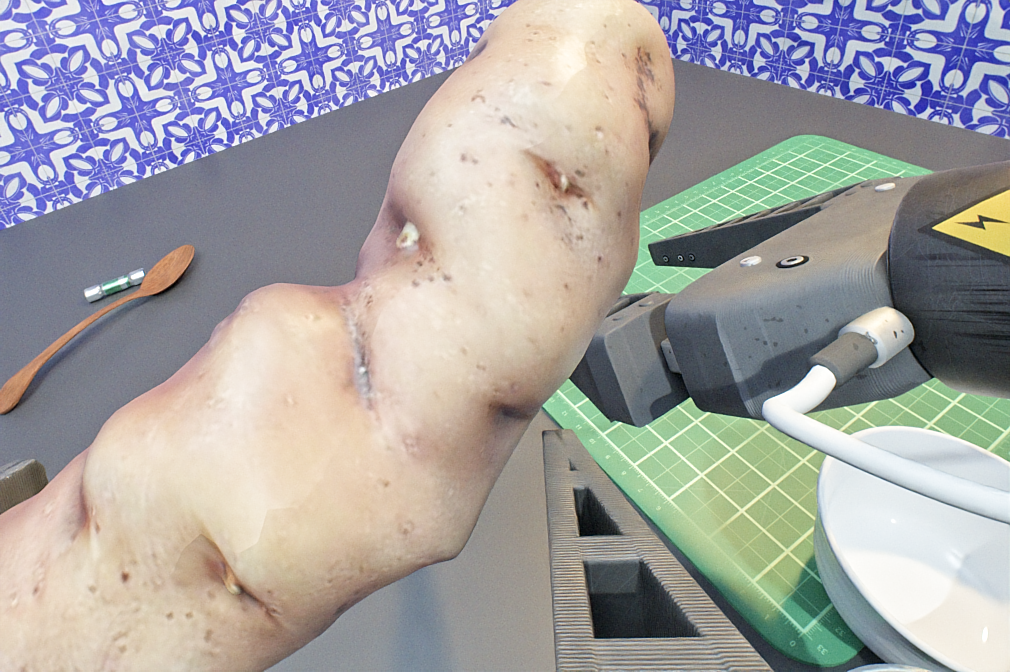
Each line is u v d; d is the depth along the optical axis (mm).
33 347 507
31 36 644
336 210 634
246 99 801
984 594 260
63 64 671
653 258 326
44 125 683
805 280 152
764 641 265
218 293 538
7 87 650
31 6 634
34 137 682
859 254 151
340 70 859
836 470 267
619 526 57
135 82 719
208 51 751
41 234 676
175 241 624
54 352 470
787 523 304
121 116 725
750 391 156
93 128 713
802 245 172
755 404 156
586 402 384
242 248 596
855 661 254
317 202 654
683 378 172
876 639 232
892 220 164
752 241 266
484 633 283
